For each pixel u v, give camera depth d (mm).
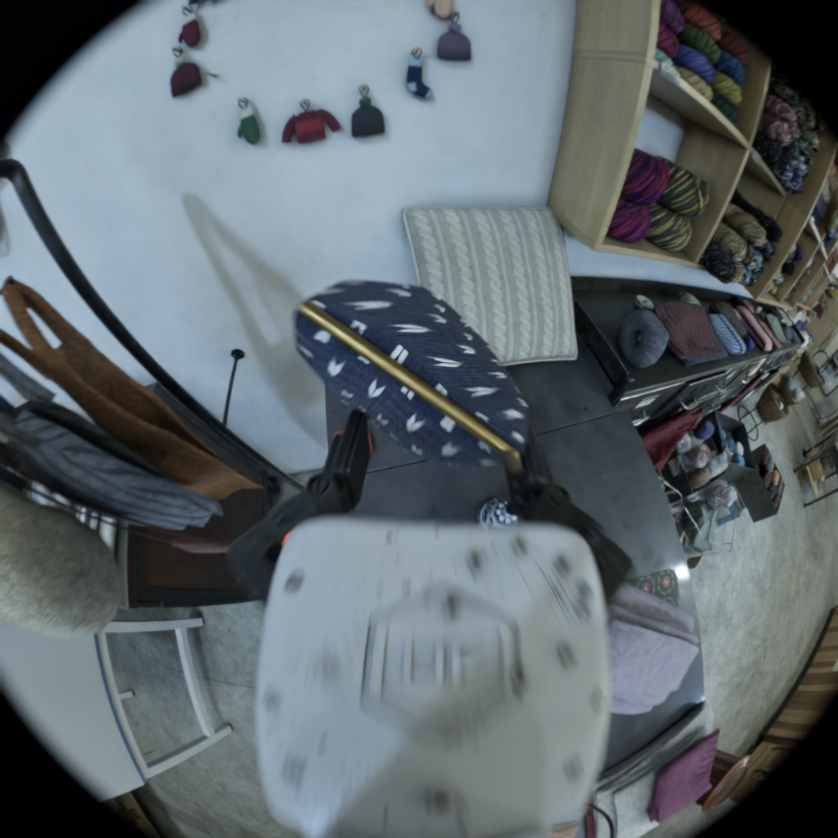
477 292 514
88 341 170
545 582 65
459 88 270
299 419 1087
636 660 231
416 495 494
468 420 102
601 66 149
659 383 581
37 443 92
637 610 310
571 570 68
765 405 1285
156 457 329
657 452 874
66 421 132
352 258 572
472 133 357
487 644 54
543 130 345
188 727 618
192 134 213
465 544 75
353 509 128
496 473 510
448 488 499
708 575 1053
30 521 66
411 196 469
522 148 387
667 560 391
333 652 51
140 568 405
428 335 104
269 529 94
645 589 368
